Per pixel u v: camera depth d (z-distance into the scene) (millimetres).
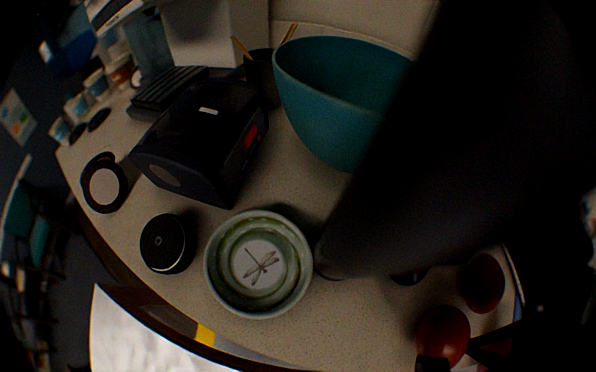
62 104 525
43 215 403
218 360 168
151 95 209
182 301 133
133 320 161
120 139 228
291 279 146
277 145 228
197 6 162
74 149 216
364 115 88
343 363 117
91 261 771
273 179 204
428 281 156
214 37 221
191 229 168
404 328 132
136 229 160
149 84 229
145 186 187
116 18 67
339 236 71
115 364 101
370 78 205
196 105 145
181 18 183
